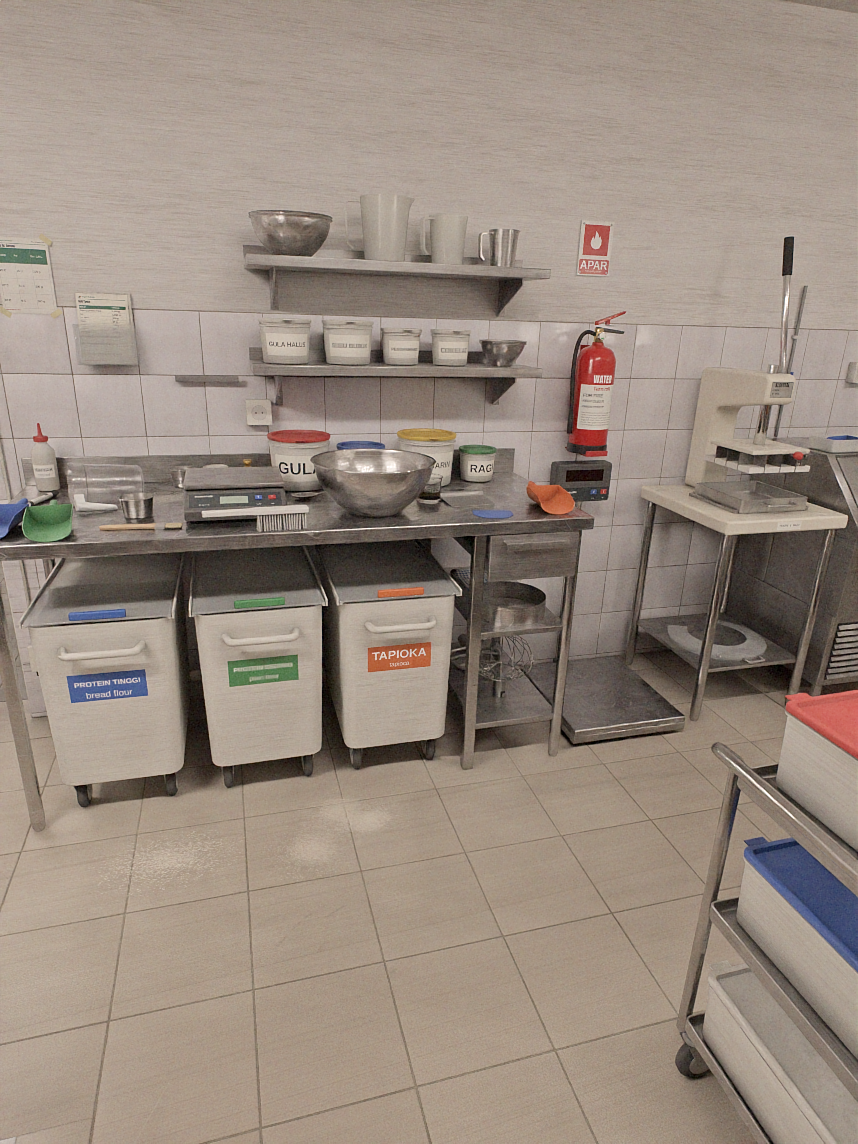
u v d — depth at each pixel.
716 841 1.259
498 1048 1.498
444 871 1.965
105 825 2.099
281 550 2.519
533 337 2.643
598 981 1.655
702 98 2.514
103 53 2.027
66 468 2.338
